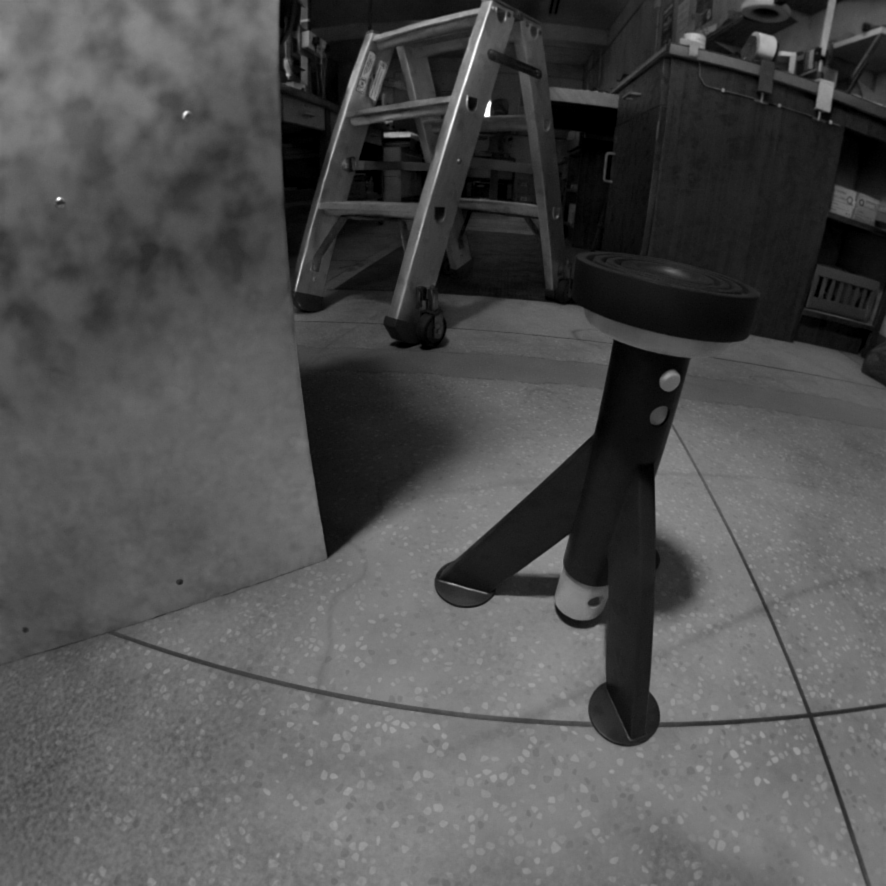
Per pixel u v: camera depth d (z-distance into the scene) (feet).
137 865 0.642
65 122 0.587
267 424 1.153
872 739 0.850
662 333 0.696
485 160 3.131
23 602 0.948
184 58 0.644
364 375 2.766
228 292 0.942
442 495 1.807
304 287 3.757
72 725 0.878
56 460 0.874
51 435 0.845
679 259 3.896
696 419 2.442
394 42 3.032
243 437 1.132
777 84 2.830
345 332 3.461
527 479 1.912
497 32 2.506
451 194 2.890
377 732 0.999
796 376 3.218
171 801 0.781
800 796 0.773
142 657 1.097
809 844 0.670
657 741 0.962
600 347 3.381
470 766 0.932
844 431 2.426
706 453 2.131
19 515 0.864
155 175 0.736
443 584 1.407
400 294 2.967
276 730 0.978
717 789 0.832
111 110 0.625
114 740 0.875
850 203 3.314
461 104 2.597
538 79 3.007
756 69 2.762
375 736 0.989
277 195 0.893
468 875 0.717
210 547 1.224
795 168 3.196
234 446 1.129
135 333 0.866
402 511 1.718
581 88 23.239
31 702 0.898
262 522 1.285
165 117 0.688
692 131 3.247
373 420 2.297
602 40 16.224
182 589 1.232
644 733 0.966
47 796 0.709
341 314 3.885
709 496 1.830
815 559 1.478
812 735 0.903
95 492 0.963
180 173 0.762
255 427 1.138
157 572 1.160
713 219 3.632
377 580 1.426
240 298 0.964
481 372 2.852
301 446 1.240
